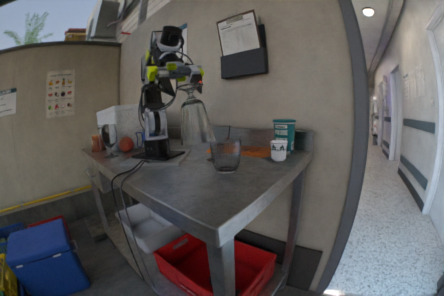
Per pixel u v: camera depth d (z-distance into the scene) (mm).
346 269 883
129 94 1679
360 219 1419
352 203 634
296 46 682
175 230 1116
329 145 683
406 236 921
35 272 408
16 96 822
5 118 737
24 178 975
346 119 621
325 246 739
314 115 702
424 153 1278
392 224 1166
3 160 740
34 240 543
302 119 738
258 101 851
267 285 732
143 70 626
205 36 969
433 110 1003
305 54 668
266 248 938
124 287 820
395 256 785
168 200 337
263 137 840
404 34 1366
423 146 1318
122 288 806
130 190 427
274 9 691
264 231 953
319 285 754
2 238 506
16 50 658
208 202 330
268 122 839
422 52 986
